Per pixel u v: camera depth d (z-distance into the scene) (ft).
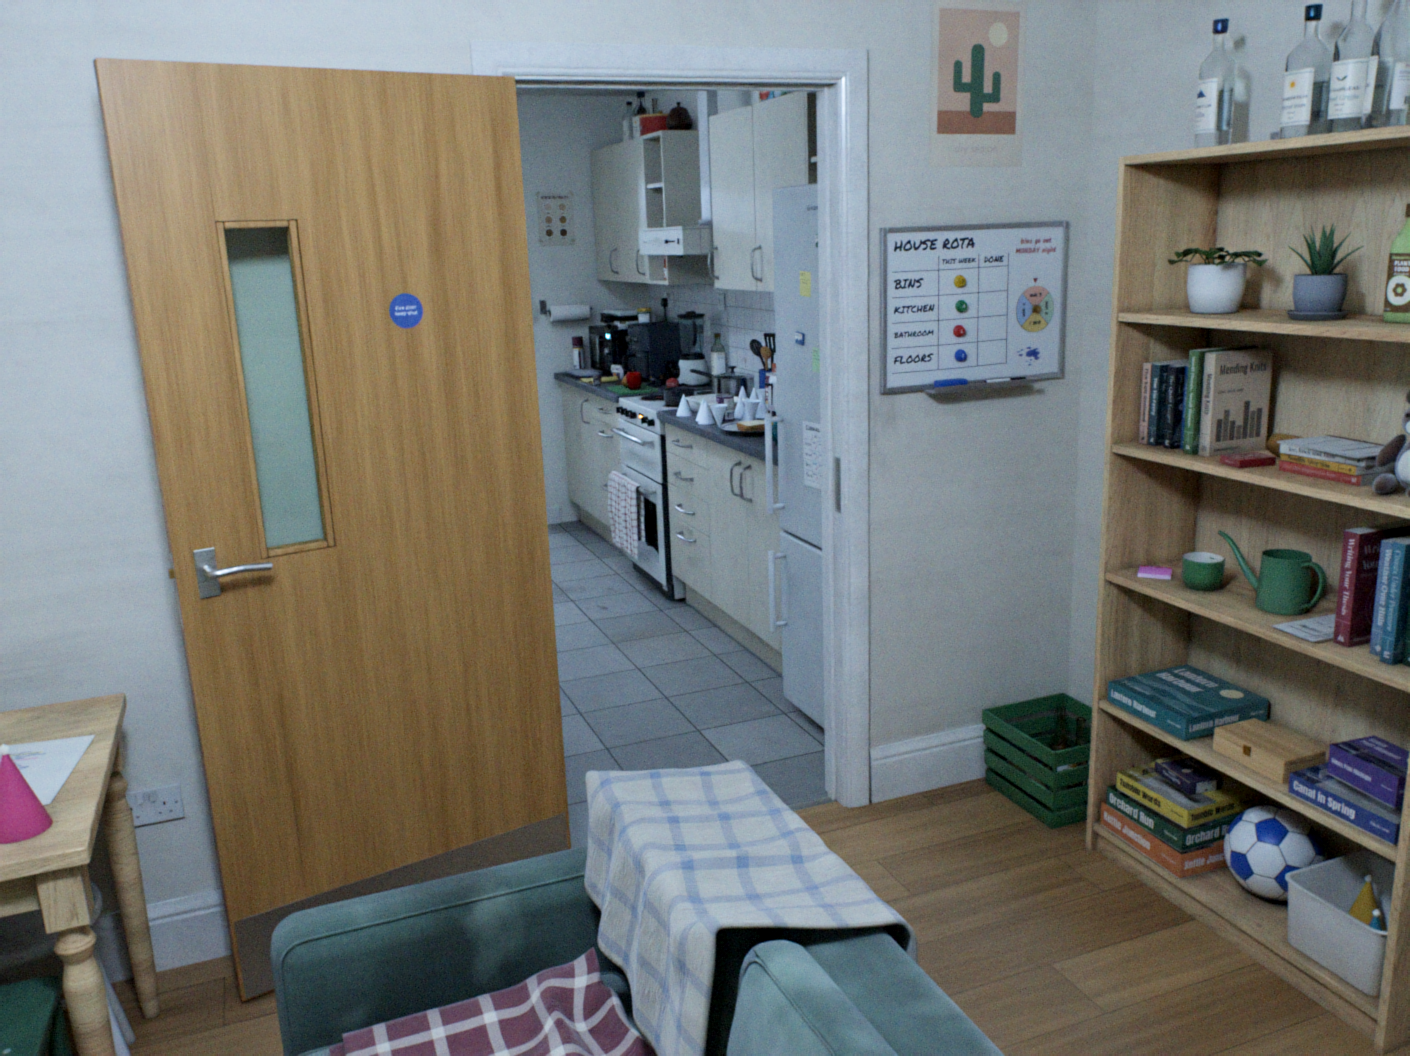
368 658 8.671
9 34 7.464
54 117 7.650
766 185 14.747
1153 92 9.877
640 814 5.907
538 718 9.586
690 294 20.540
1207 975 8.537
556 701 9.652
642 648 15.792
